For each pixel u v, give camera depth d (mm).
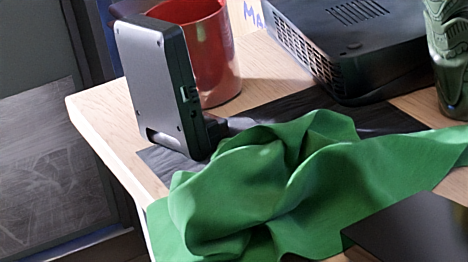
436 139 895
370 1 1091
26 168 2332
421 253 725
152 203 915
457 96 919
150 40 935
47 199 2365
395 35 998
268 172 871
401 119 954
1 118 2287
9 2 2237
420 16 1027
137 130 1050
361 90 986
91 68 2285
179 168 959
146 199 937
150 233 883
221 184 847
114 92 1145
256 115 1022
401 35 995
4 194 2328
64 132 2343
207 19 1033
